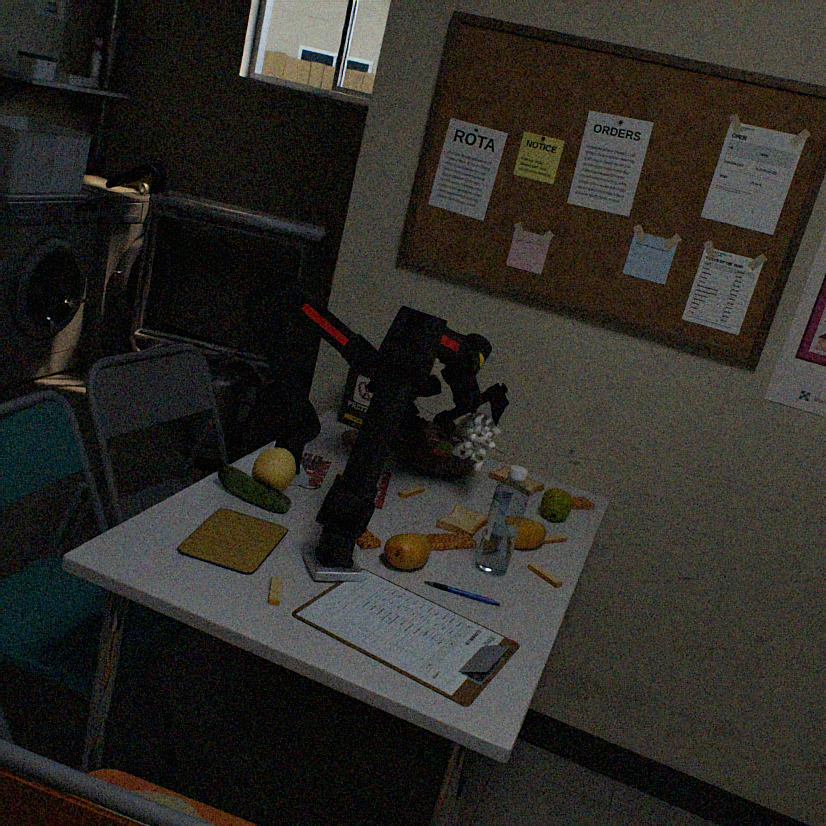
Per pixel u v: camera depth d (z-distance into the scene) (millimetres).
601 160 2104
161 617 1887
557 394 2271
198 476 3628
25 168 3768
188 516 1677
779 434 2111
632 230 2114
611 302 2164
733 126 1995
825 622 2163
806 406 2077
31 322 3970
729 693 2279
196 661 2502
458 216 2248
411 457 2104
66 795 940
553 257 2189
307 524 1757
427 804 2184
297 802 2094
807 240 2008
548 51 2096
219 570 1522
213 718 2299
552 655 2422
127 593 1424
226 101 4799
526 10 2109
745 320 2070
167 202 4018
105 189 4381
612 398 2226
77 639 1756
